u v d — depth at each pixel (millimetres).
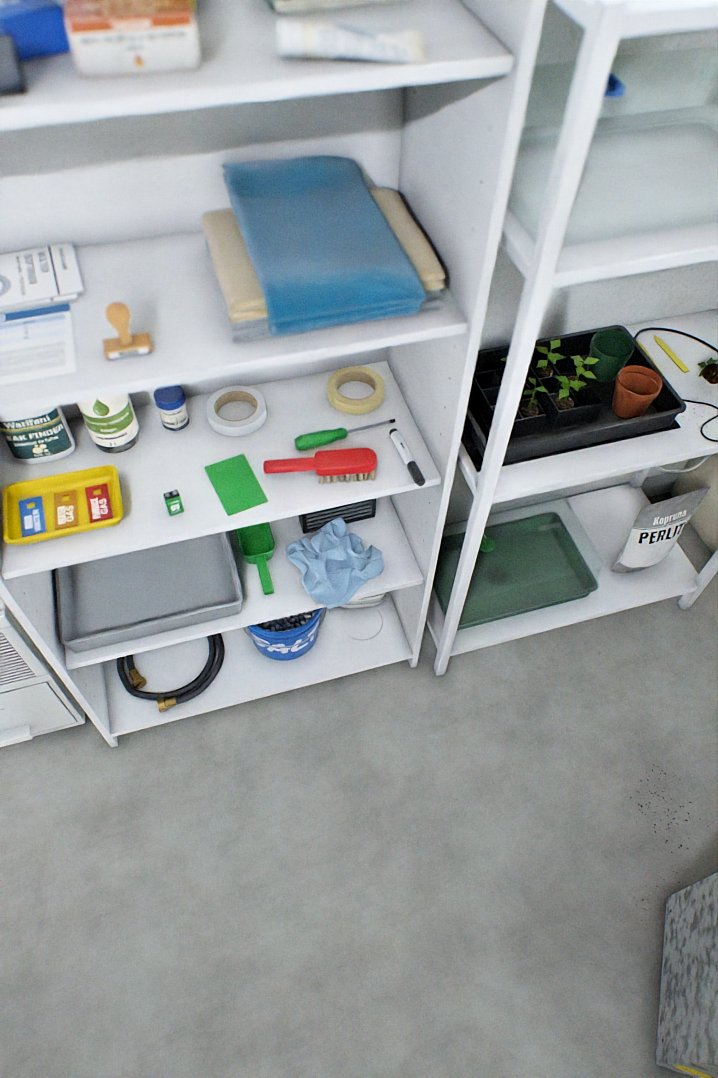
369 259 968
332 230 1012
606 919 1578
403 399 1425
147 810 1689
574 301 1524
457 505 2005
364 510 1651
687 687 1902
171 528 1229
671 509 1792
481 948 1540
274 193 1057
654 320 1619
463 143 923
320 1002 1477
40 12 702
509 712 1850
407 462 1310
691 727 1838
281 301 921
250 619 1515
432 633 1851
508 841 1667
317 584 1532
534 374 1423
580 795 1732
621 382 1426
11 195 1034
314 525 1638
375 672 1907
